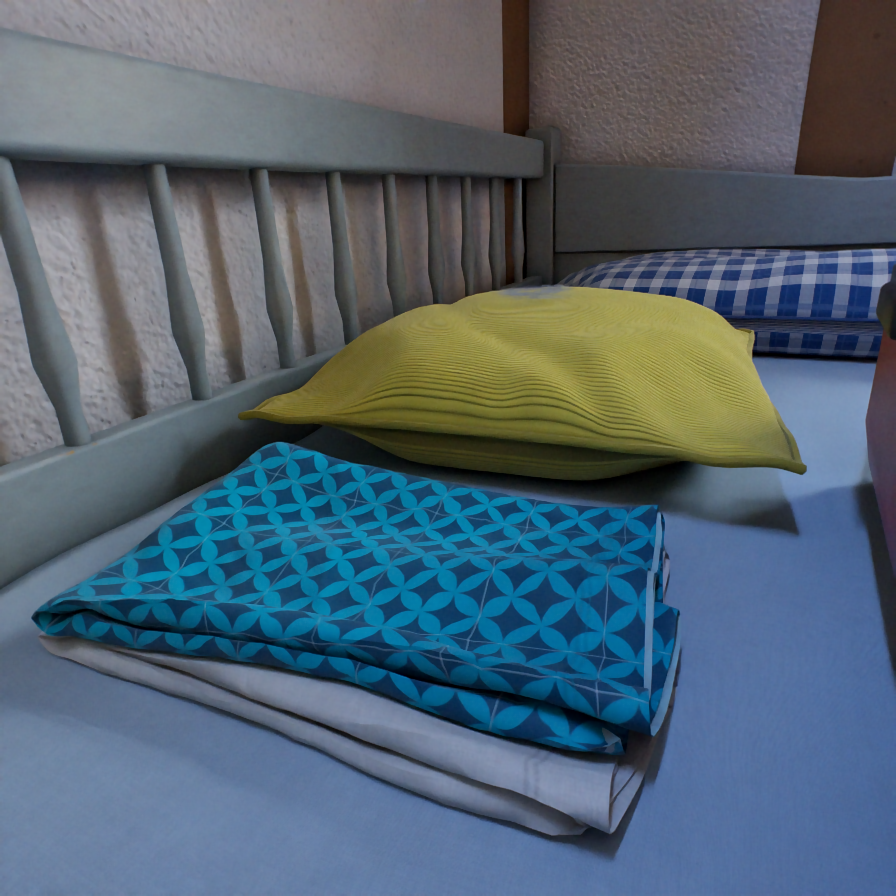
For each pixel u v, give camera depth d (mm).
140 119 428
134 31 478
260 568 337
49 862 212
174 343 539
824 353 751
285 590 319
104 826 223
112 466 441
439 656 231
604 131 1176
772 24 1022
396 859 205
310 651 257
